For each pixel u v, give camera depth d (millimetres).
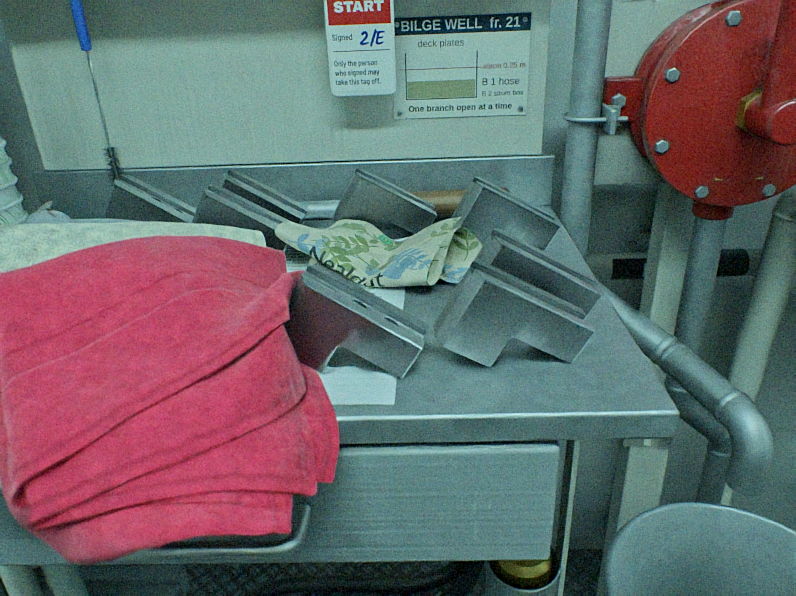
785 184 670
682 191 676
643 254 974
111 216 681
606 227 1068
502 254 476
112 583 1293
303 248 596
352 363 461
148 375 368
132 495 331
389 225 723
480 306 428
